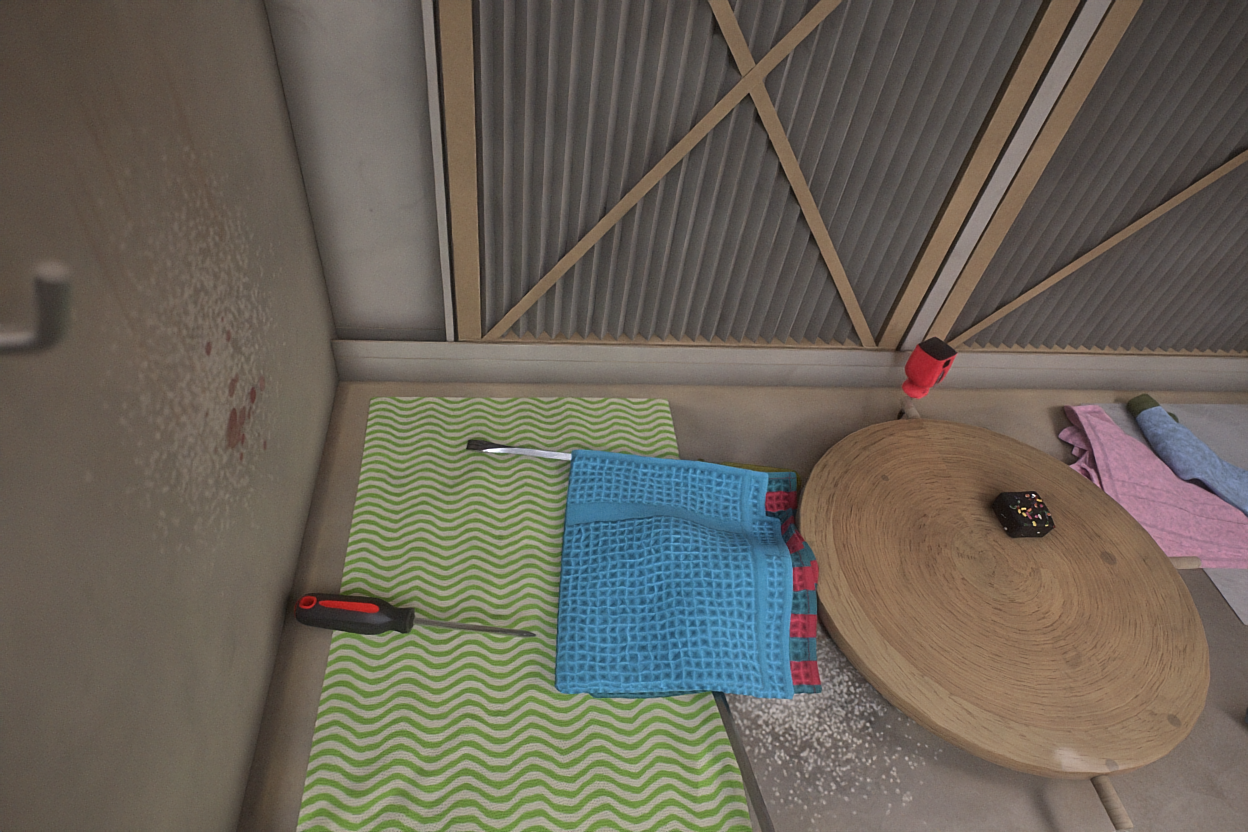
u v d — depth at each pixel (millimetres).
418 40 564
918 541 661
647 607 601
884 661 576
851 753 570
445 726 550
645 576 617
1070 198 716
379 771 523
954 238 733
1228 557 745
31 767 276
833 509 676
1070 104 631
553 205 672
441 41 546
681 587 599
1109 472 784
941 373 765
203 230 430
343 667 572
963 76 608
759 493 713
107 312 327
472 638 600
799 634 613
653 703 579
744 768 536
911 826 538
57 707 292
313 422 679
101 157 322
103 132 323
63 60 294
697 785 540
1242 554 746
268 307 549
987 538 673
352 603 578
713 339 808
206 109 434
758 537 670
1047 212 724
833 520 667
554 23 552
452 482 706
